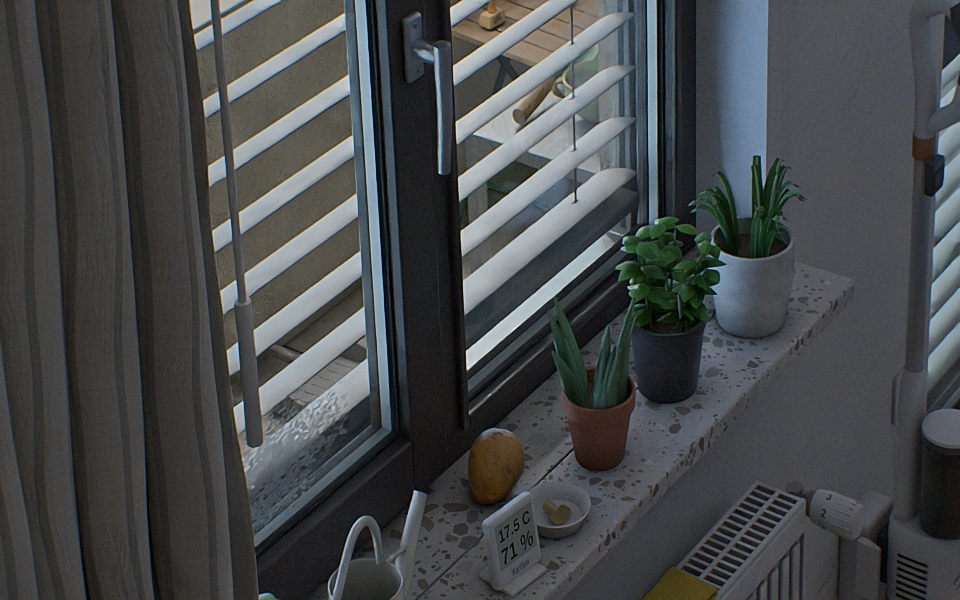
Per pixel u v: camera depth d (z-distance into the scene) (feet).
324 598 8.863
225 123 6.105
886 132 11.735
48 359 5.742
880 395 12.412
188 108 5.939
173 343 6.119
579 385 9.434
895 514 12.099
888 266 12.129
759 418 11.157
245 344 6.361
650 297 9.700
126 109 5.858
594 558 9.083
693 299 9.675
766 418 11.226
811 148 11.013
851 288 10.681
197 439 6.242
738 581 10.303
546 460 9.575
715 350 10.234
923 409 11.881
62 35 5.564
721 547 10.497
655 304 9.731
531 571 8.914
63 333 5.826
